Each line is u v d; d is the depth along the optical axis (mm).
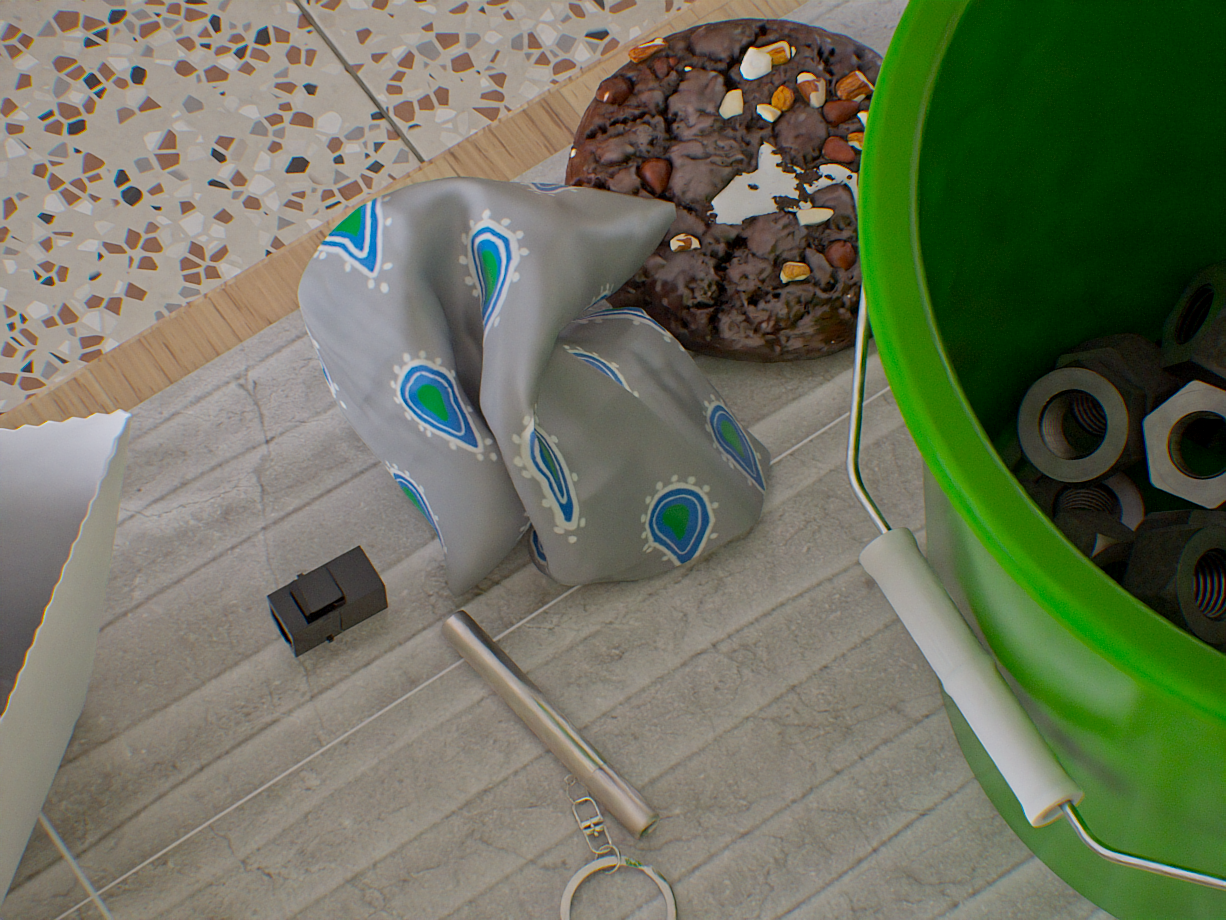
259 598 1039
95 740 1020
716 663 1030
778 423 1063
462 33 1997
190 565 1044
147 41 1996
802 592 1040
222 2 2007
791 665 1030
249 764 1017
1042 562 781
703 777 1015
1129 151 983
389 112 1976
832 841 1007
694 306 1063
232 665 1030
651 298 1066
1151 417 1008
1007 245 969
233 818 1010
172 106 1977
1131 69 949
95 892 1001
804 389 1068
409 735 1021
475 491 1006
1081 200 988
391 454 1028
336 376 1023
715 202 1073
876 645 1032
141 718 1023
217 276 1931
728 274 1063
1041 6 891
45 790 998
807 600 1039
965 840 1007
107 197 1952
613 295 1072
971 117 887
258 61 1990
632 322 1037
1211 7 942
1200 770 844
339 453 1059
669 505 1023
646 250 1031
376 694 1026
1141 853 926
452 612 1037
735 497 1029
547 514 992
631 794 1003
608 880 1002
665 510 1023
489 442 1000
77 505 872
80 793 1013
